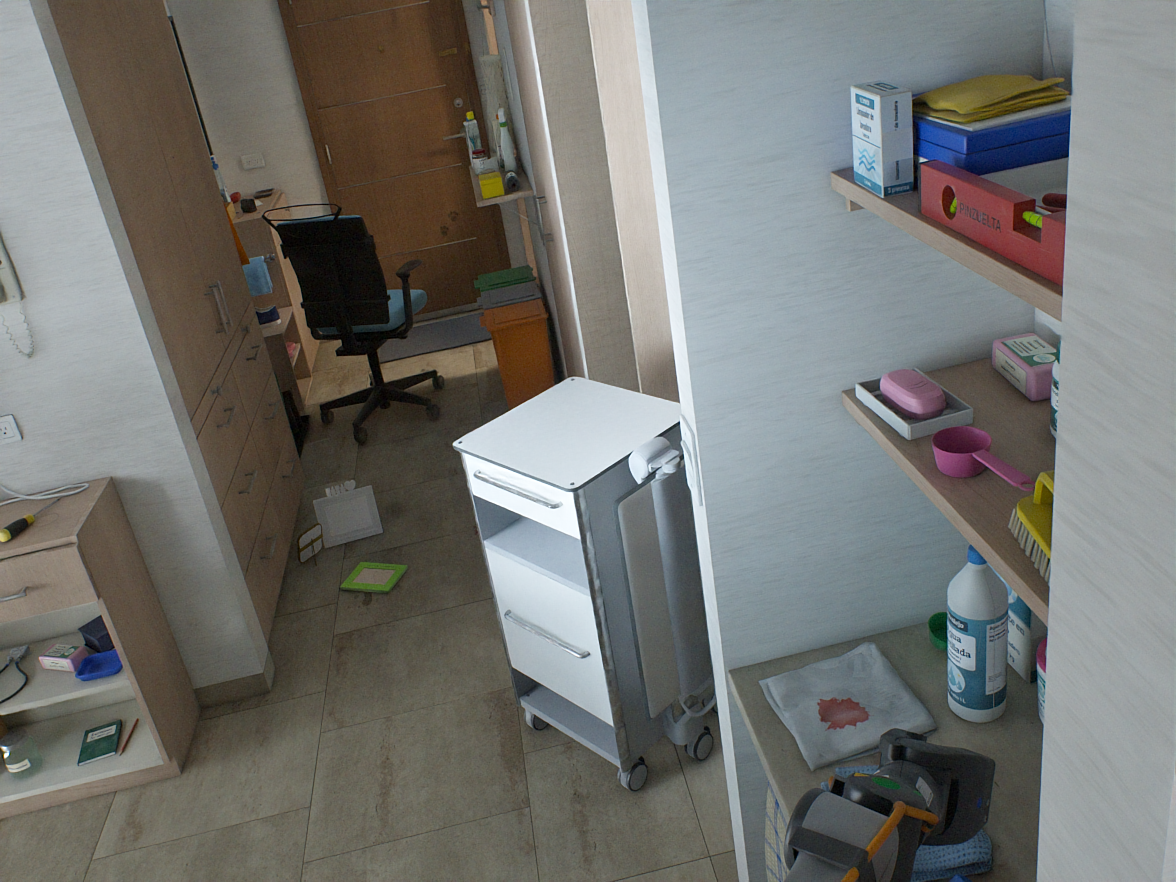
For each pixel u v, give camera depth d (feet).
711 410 4.785
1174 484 1.327
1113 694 1.577
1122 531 1.466
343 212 19.529
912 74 4.314
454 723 9.793
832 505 5.094
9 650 9.954
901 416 4.445
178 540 9.872
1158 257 1.271
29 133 8.285
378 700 10.288
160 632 9.942
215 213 12.357
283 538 12.555
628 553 7.422
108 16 9.787
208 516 9.823
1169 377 1.295
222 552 10.030
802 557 5.188
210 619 10.259
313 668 10.942
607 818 8.447
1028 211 3.025
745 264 4.529
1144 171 1.265
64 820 9.504
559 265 11.656
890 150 3.858
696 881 7.760
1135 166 1.280
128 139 9.664
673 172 4.320
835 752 4.733
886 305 4.713
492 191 13.709
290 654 11.239
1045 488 3.485
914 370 4.736
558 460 7.721
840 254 4.580
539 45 9.242
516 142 15.583
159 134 10.693
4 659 9.826
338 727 10.024
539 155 11.404
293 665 11.050
